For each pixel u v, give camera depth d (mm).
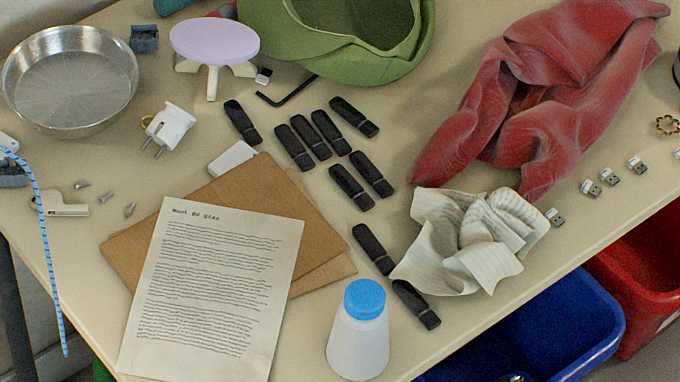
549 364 2264
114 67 1646
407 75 1679
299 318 1476
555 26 1659
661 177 1611
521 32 1658
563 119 1582
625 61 1637
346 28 1710
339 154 1597
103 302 1474
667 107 1674
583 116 1588
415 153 1612
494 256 1479
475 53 1706
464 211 1537
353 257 1524
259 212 1541
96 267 1499
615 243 2465
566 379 2018
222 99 1642
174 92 1644
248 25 1669
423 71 1684
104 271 1496
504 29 1732
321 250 1517
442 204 1534
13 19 1653
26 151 1583
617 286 2140
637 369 2324
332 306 1487
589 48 1670
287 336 1463
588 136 1594
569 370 2026
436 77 1680
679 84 1686
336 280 1503
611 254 2451
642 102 1676
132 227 1521
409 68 1640
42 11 1676
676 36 1742
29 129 1601
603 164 1618
